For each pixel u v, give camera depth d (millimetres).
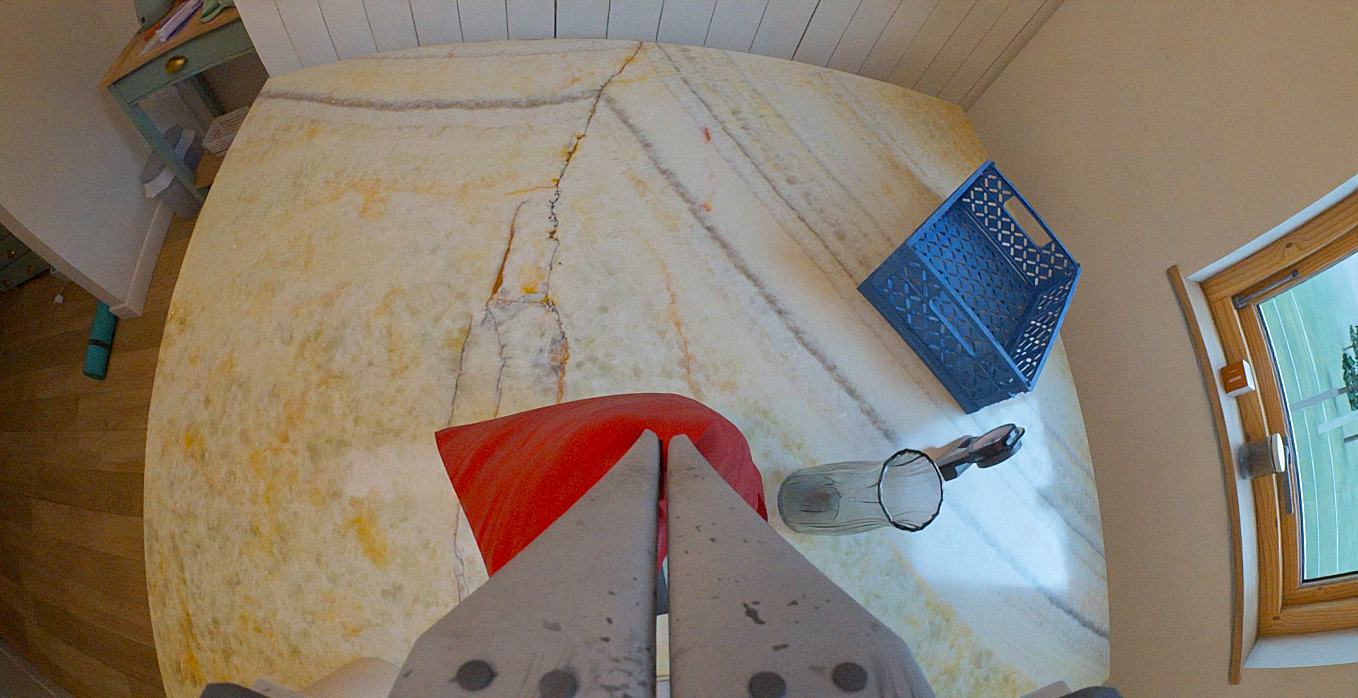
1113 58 616
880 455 566
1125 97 622
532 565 64
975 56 883
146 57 379
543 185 573
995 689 496
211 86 821
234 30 523
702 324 563
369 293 470
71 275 477
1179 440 612
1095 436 820
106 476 633
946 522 559
